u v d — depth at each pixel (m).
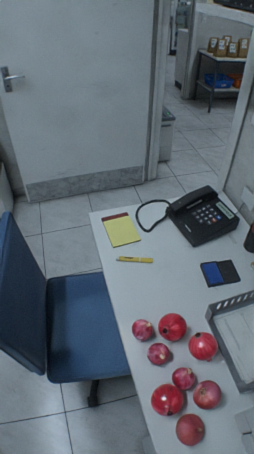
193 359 0.695
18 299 0.779
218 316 0.776
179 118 3.391
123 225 1.033
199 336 0.677
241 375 0.648
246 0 0.484
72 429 1.124
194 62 3.498
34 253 1.873
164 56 1.716
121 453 1.054
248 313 0.778
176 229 1.032
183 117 3.417
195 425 0.532
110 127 1.955
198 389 0.603
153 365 0.685
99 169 2.188
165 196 2.307
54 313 1.077
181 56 3.864
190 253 0.952
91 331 1.029
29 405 1.191
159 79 1.828
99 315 1.084
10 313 0.698
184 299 0.827
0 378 1.276
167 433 0.563
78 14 1.374
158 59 1.711
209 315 0.740
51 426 1.128
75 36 1.458
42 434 1.099
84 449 1.062
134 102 1.865
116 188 2.374
